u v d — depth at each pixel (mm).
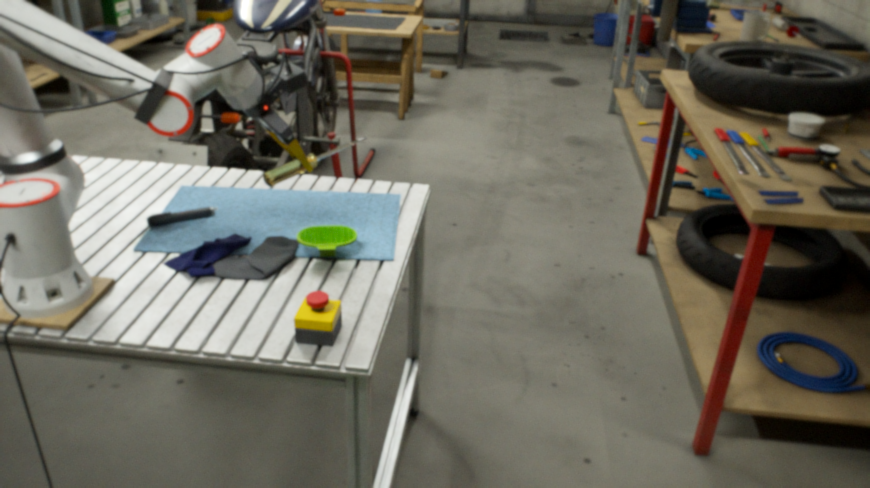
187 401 2211
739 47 2610
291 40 6516
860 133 2209
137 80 1161
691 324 2358
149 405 2190
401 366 2399
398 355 2452
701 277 2632
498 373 2384
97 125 4363
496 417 2195
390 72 4714
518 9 7523
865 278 2646
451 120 4676
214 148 2366
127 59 1166
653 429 2172
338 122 4564
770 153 2008
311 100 3541
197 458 2006
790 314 2432
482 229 3310
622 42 4683
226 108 2701
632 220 3449
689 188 3348
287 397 2243
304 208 1714
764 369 2159
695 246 2627
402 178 3804
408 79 4733
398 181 3767
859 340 2310
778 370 2144
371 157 4009
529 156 4152
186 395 2235
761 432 2177
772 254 2809
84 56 1122
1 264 1188
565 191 3726
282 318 1313
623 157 4190
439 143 4291
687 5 2947
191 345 1232
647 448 2100
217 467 1979
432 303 2745
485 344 2524
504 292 2833
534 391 2309
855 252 2734
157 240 1549
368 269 1479
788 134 2162
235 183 1854
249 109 1368
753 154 2013
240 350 1225
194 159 2226
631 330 2631
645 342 2568
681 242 2710
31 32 1086
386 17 4743
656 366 2447
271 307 1344
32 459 1982
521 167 3998
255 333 1269
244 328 1302
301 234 1509
